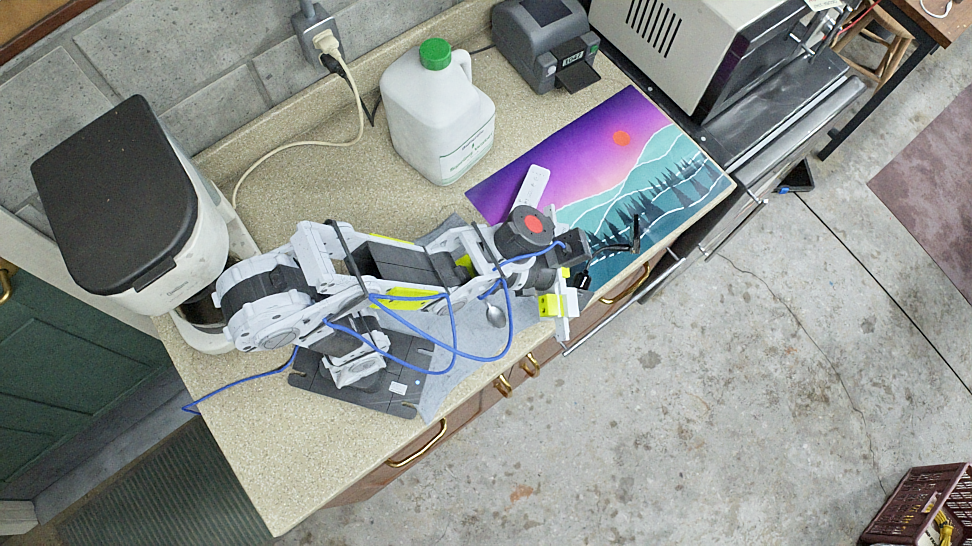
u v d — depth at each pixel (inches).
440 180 38.90
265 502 32.10
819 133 48.41
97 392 55.22
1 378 42.71
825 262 76.89
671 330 72.96
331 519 63.85
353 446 33.46
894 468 66.38
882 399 69.75
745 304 74.41
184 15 28.31
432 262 26.68
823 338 72.80
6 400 45.14
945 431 68.05
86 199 24.57
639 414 69.00
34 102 25.76
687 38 39.69
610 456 67.12
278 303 19.82
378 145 41.08
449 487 65.55
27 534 61.06
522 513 64.60
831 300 74.81
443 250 28.02
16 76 24.04
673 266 49.05
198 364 35.00
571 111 42.48
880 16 71.99
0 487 54.87
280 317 20.02
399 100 33.40
